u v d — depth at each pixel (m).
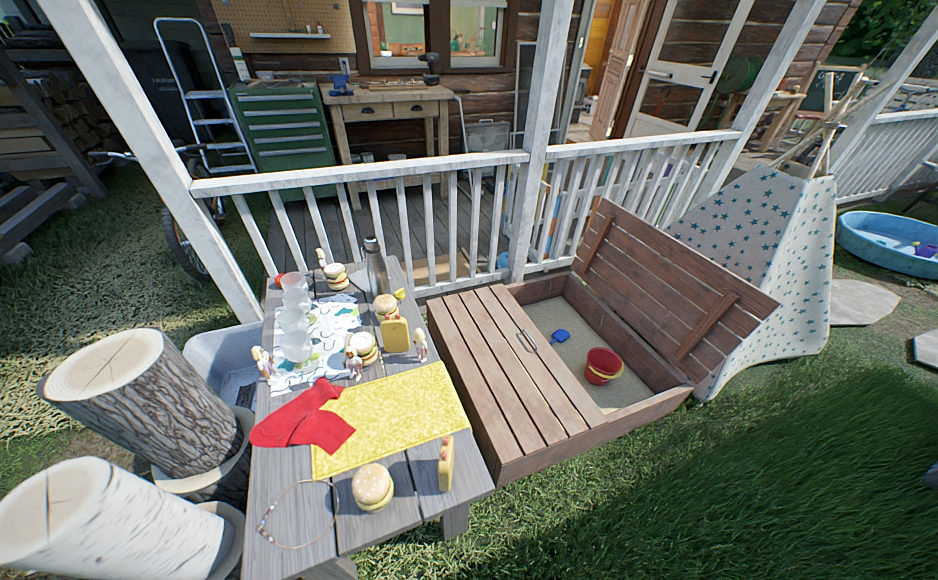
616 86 4.173
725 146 2.110
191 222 1.235
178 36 4.215
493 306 1.673
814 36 4.318
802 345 1.735
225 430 0.891
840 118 1.207
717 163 2.176
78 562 0.502
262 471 0.758
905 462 1.328
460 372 1.358
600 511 1.137
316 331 1.092
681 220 1.641
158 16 4.052
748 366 1.714
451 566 1.098
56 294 2.067
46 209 2.540
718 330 1.248
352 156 3.012
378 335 1.087
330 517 0.692
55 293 2.022
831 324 2.003
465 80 3.143
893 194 3.621
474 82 3.183
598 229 1.728
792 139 5.416
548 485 1.297
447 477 0.662
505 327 1.562
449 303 1.682
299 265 1.534
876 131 2.586
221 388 1.549
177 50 3.797
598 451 1.404
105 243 2.446
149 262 2.289
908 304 2.218
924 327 2.049
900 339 1.964
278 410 0.871
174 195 1.162
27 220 2.365
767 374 1.739
